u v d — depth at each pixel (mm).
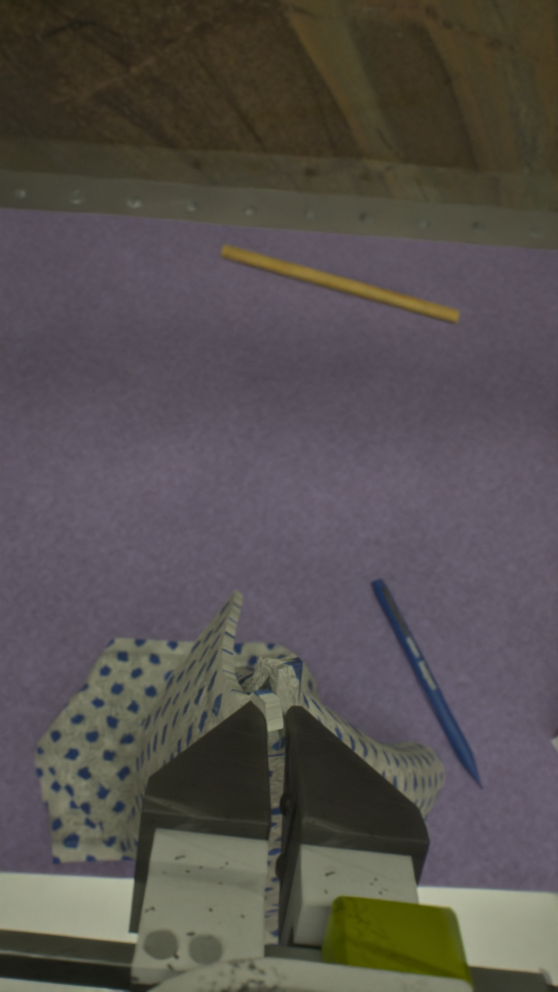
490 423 629
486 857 491
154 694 518
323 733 210
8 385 623
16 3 590
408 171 707
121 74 637
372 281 687
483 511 595
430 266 698
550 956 472
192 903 154
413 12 582
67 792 484
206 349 647
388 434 620
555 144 675
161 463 599
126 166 717
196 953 145
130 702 511
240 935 149
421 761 432
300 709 223
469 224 727
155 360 640
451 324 671
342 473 603
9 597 548
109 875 476
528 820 501
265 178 721
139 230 699
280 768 241
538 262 706
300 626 549
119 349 643
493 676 541
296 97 648
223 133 682
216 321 660
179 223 705
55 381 627
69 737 488
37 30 608
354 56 614
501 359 658
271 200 728
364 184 722
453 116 656
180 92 649
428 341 662
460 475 607
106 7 590
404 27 592
